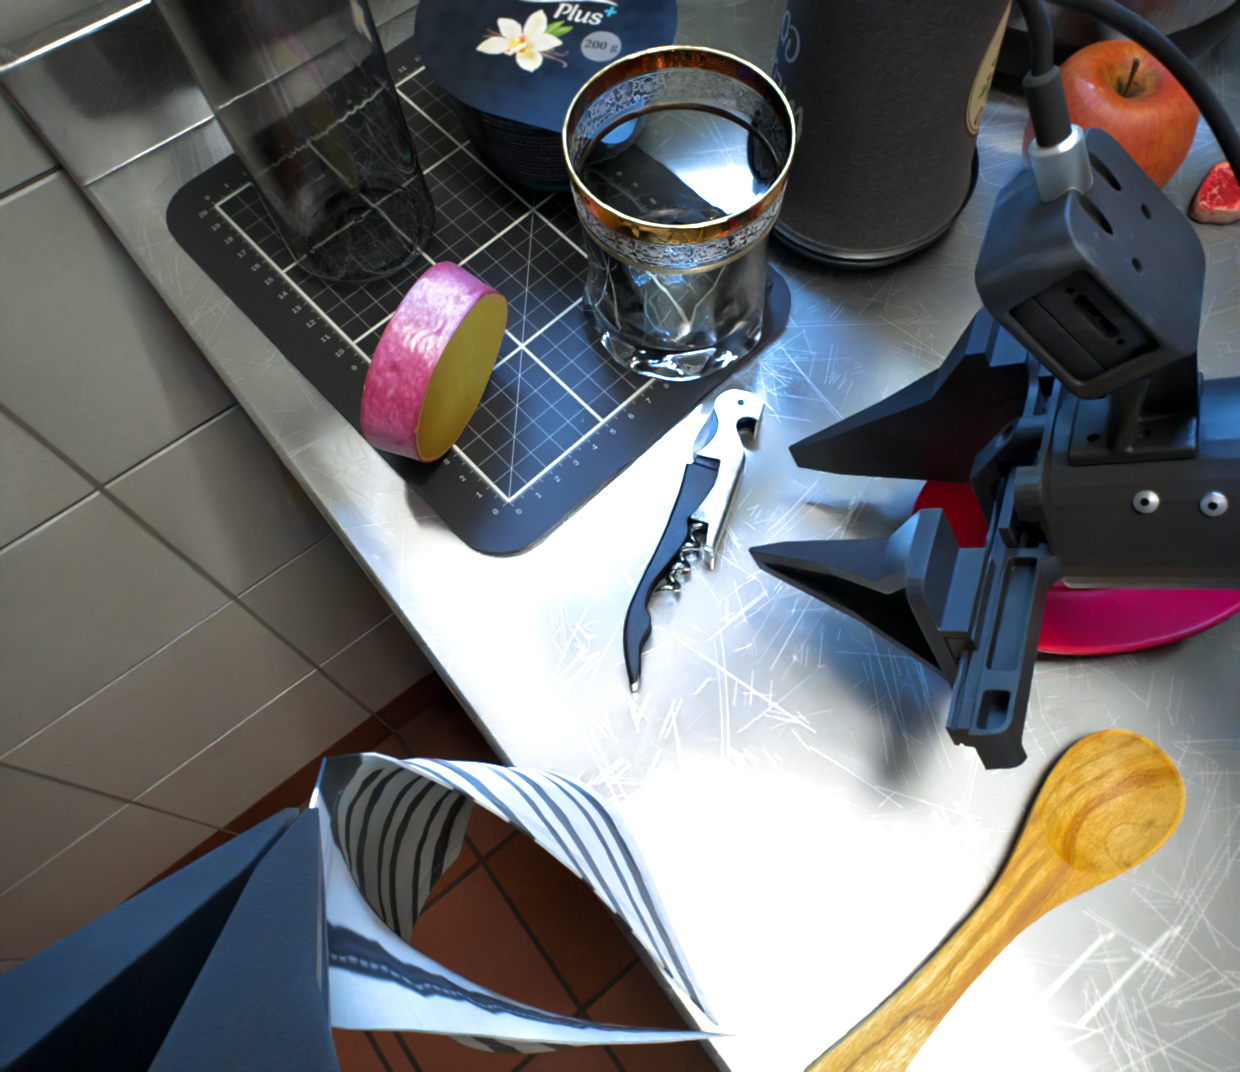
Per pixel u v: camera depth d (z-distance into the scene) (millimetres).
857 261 408
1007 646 270
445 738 1245
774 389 400
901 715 344
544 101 382
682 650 356
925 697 347
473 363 368
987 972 311
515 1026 160
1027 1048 303
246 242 434
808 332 411
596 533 376
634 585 367
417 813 291
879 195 381
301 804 1218
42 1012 80
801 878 323
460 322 337
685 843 329
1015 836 327
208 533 714
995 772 336
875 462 356
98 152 444
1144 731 340
